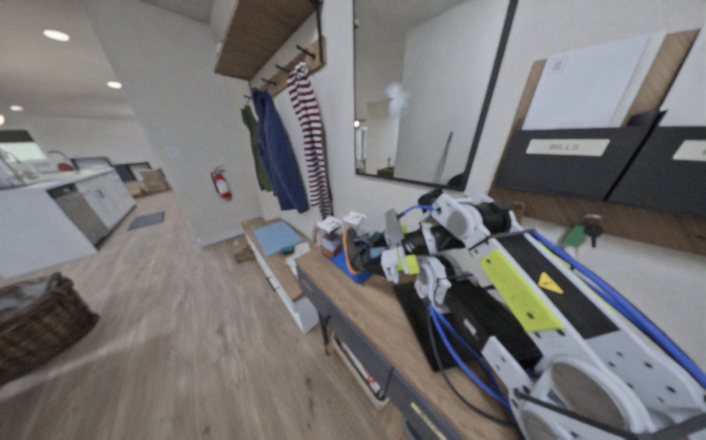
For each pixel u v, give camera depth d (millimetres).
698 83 181
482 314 233
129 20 1208
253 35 715
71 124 5156
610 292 142
